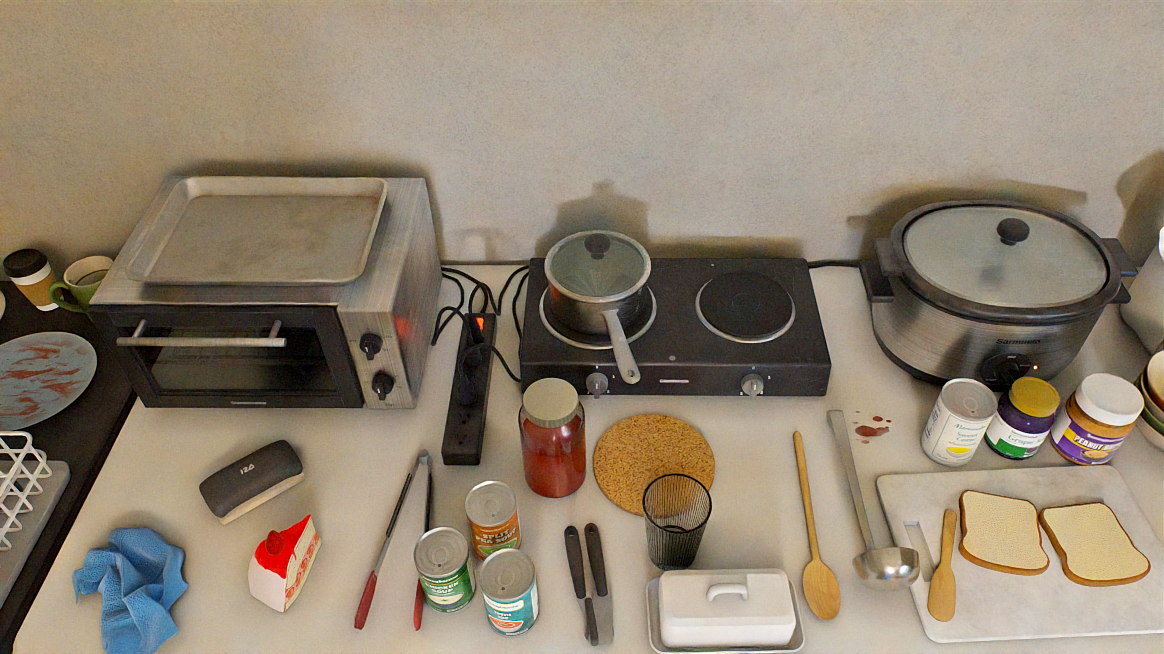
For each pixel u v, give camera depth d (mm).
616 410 1350
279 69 1334
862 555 1099
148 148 1442
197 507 1235
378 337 1212
